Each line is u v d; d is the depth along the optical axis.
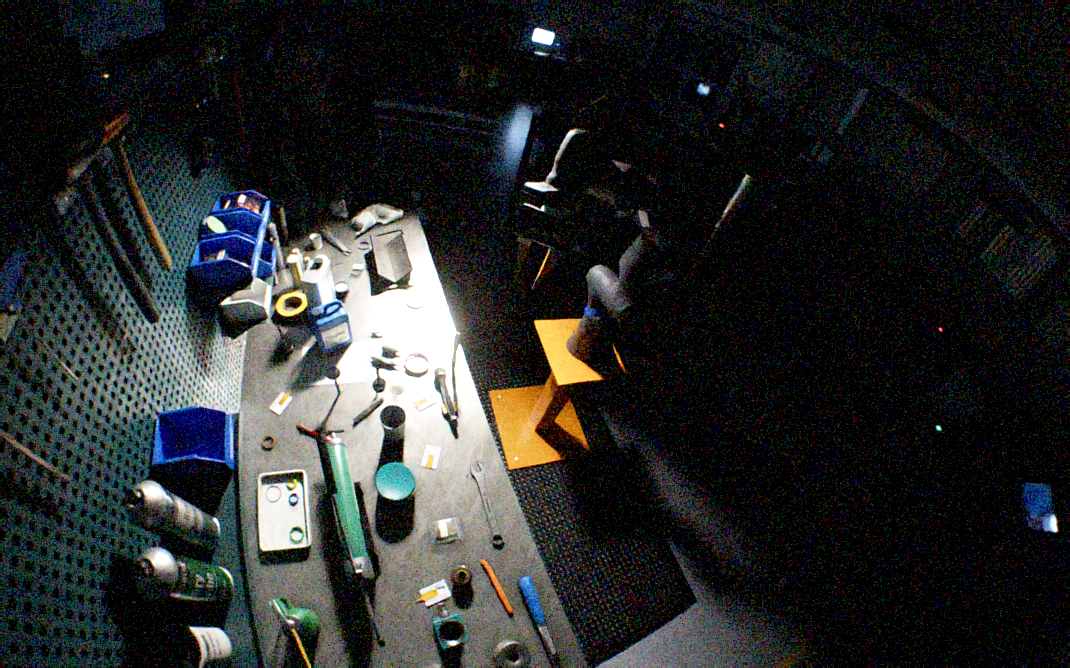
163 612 0.297
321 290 1.037
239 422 0.539
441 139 4.412
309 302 1.051
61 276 0.233
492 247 3.101
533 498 1.831
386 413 0.931
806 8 2.520
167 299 0.523
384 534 0.793
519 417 2.107
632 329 2.883
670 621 1.544
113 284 0.348
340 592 0.675
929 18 1.083
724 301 3.573
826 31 2.832
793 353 3.366
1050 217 1.679
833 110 4.276
